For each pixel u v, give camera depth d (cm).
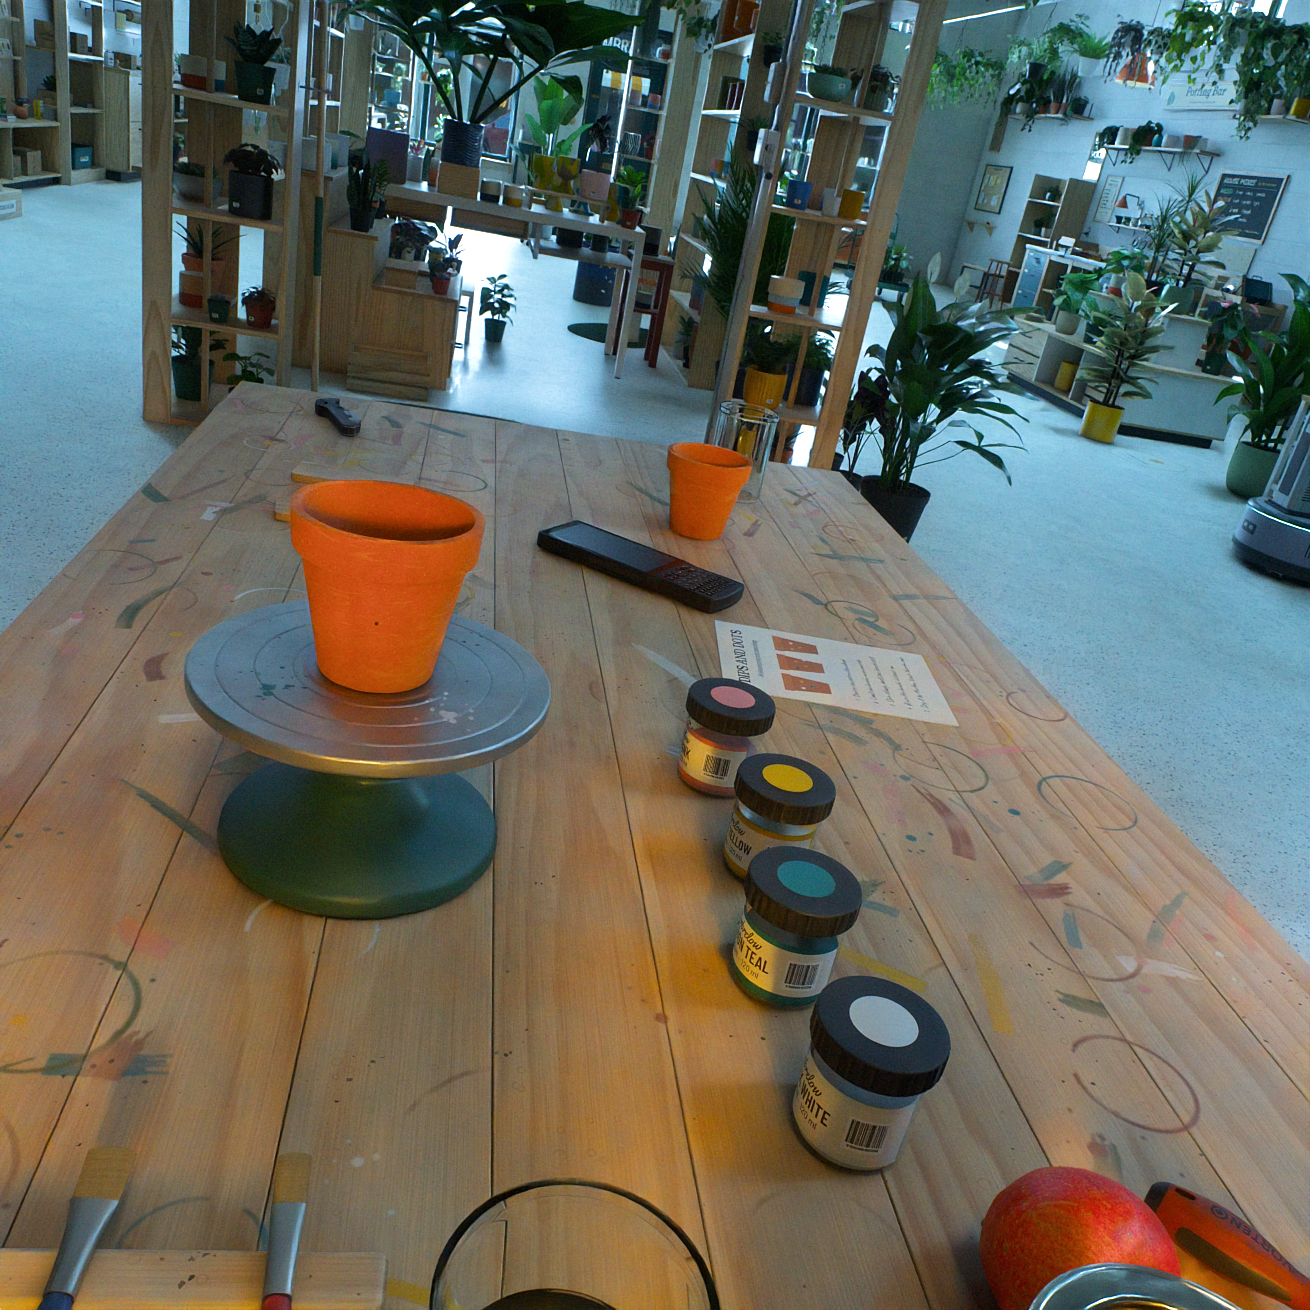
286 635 65.1
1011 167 1604.9
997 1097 57.8
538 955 61.1
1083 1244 42.0
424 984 57.5
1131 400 743.6
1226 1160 56.8
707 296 604.8
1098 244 1298.1
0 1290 38.3
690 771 79.4
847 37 417.2
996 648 117.6
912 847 78.5
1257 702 338.9
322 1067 51.5
